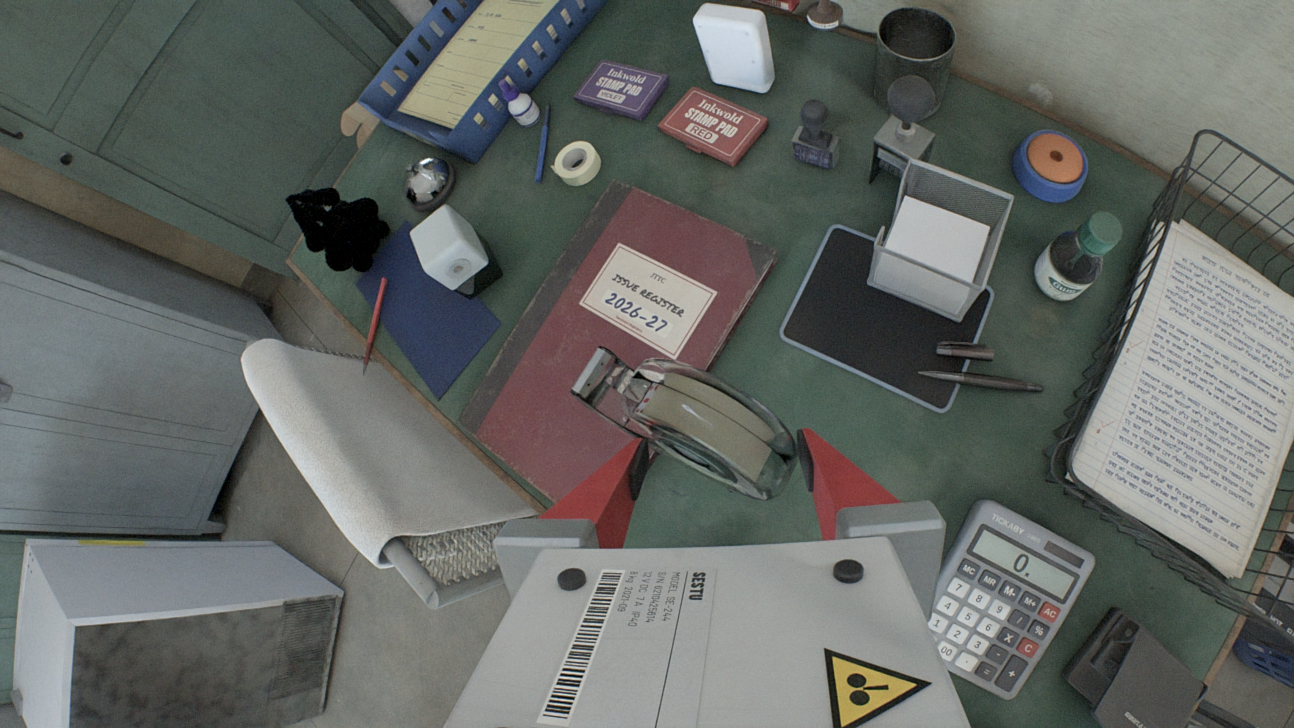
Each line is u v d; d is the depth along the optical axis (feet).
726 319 1.690
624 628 0.293
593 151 2.018
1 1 2.179
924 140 1.423
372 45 5.265
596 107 2.143
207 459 5.141
